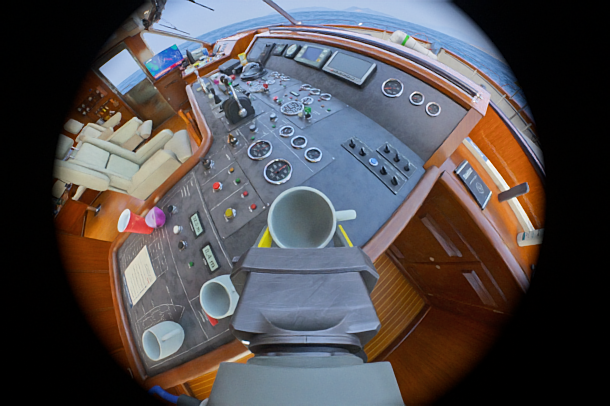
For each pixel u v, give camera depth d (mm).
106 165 652
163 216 361
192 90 854
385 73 432
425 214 525
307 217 236
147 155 1007
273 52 761
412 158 414
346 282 77
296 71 686
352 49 477
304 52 613
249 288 73
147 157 1018
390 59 392
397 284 971
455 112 310
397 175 387
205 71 1281
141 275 305
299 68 672
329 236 151
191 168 466
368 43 453
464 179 372
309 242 214
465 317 472
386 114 464
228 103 466
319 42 566
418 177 383
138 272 308
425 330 642
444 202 412
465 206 322
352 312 58
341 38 546
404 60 389
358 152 430
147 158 1024
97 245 866
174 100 2064
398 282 976
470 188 354
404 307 876
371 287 92
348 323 52
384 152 425
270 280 80
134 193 812
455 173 395
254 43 910
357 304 62
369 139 457
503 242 240
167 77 1672
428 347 511
